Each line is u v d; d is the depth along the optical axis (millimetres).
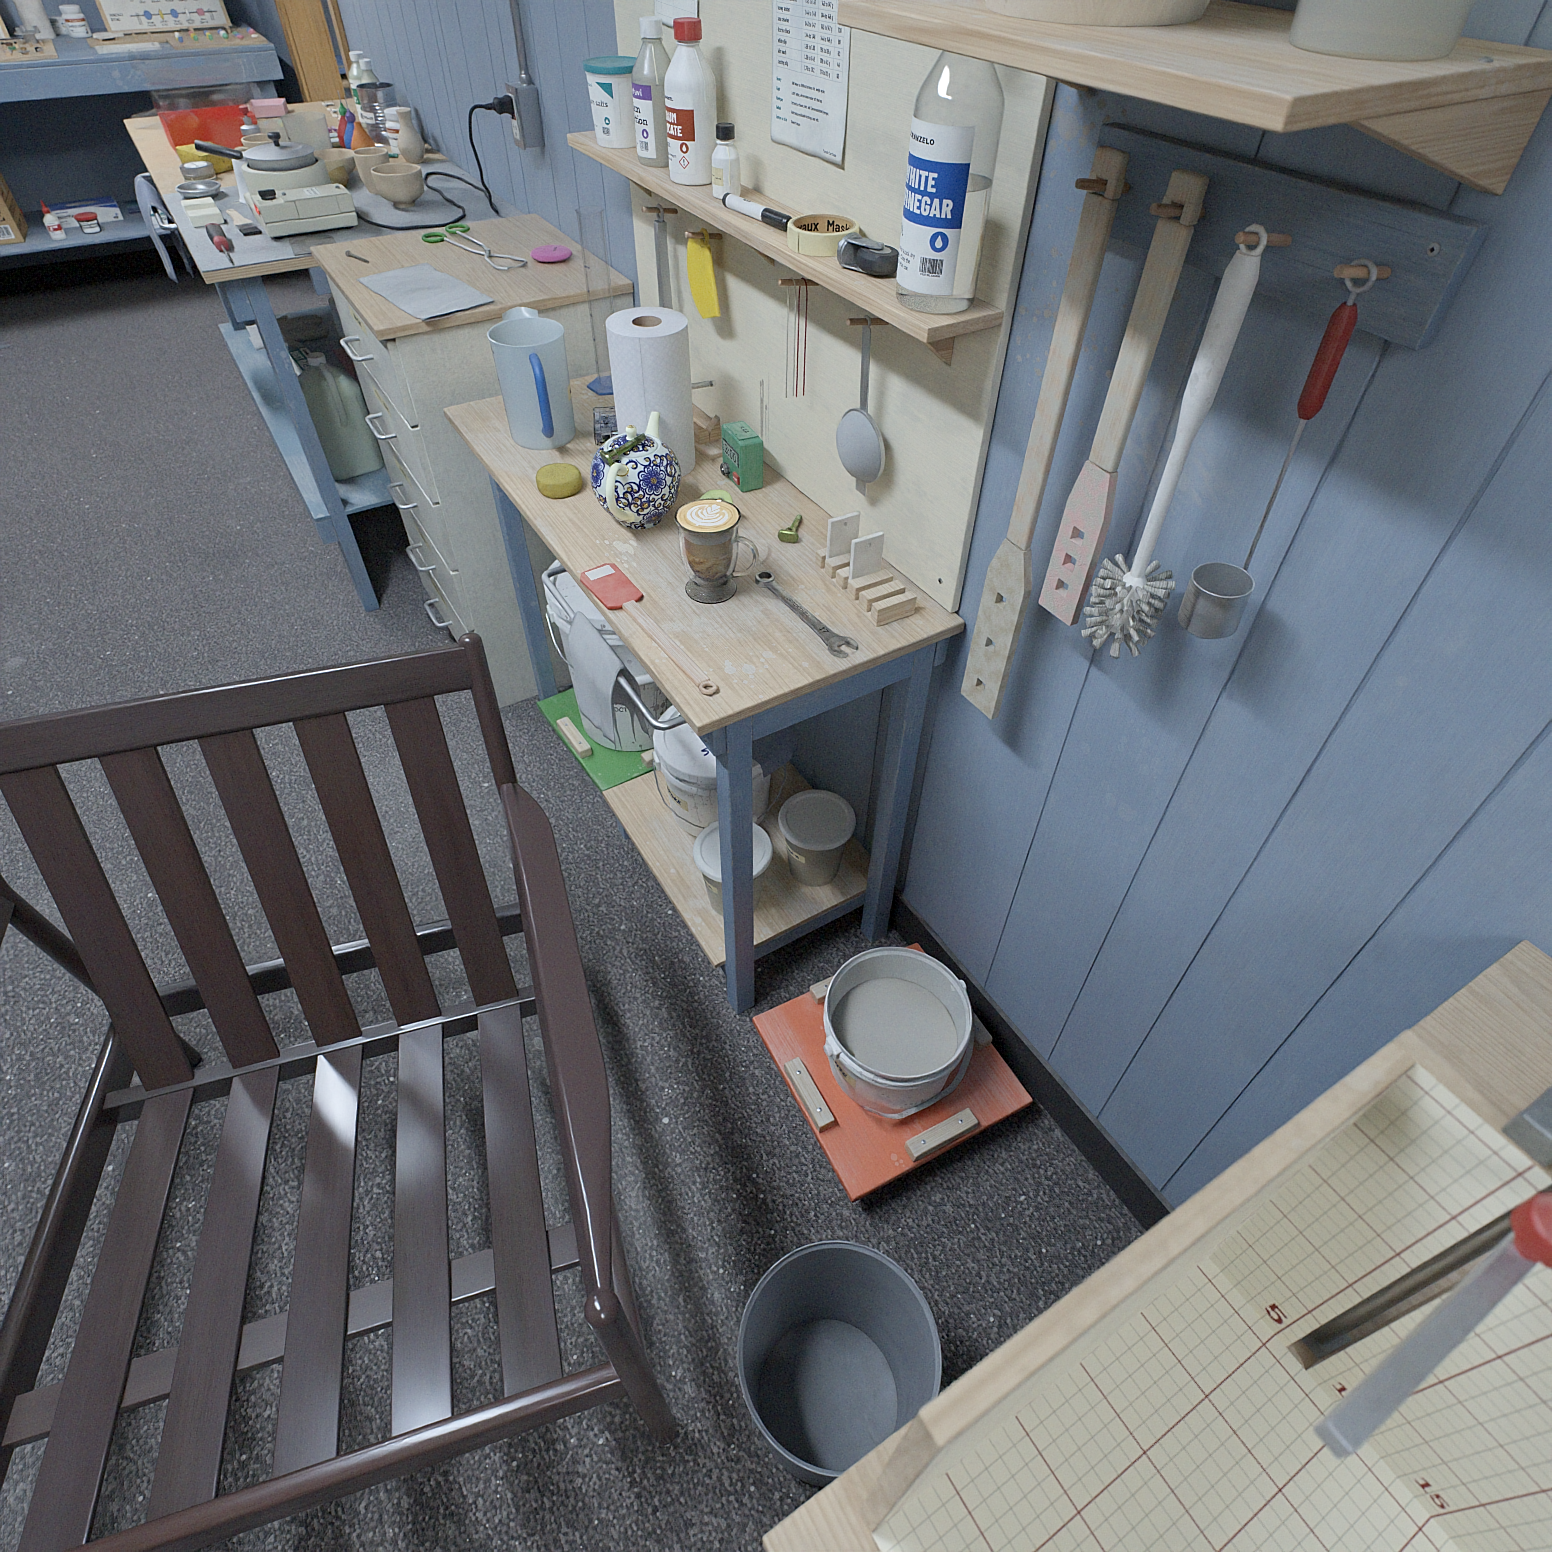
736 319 1472
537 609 2018
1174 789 1054
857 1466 516
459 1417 965
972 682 1202
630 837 1817
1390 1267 453
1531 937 769
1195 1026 1173
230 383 3529
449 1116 1549
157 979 1724
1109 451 882
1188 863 1078
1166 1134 1312
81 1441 967
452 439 1791
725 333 1519
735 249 1399
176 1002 1443
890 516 1308
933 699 1416
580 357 1824
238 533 2795
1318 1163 469
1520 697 709
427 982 1368
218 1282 1091
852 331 1227
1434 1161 408
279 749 2151
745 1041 1650
